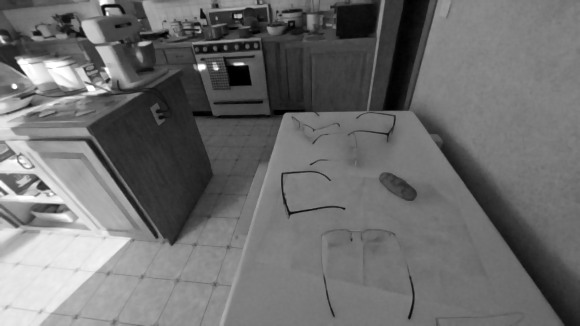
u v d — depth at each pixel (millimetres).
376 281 411
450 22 800
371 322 363
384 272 423
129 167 1154
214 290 1251
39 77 1282
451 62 791
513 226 528
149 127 1285
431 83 934
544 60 460
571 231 406
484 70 629
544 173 456
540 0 470
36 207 1600
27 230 1705
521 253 506
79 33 3848
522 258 503
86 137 981
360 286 407
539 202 466
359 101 2215
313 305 389
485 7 629
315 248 472
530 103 489
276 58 2438
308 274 431
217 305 1189
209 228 1587
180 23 2829
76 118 995
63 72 1223
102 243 1558
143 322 1154
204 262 1387
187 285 1284
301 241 488
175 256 1435
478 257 431
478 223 489
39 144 1014
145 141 1257
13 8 3826
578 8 400
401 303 381
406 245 461
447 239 465
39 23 4215
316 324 367
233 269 1337
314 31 2221
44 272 1419
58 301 1271
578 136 397
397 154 701
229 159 2228
